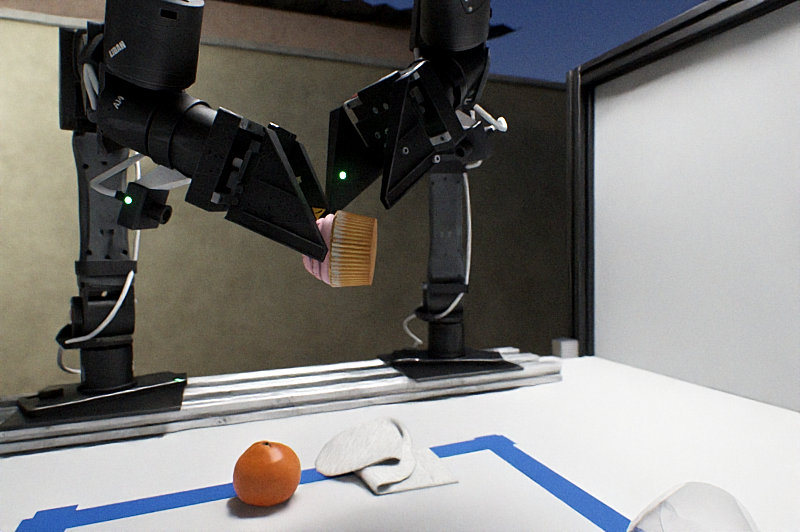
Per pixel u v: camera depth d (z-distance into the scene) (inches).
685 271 32.79
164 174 15.53
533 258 149.95
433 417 26.58
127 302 25.30
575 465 20.52
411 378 29.63
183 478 19.81
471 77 18.61
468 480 19.32
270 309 122.44
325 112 126.00
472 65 18.56
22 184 103.55
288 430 24.94
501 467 20.43
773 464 20.38
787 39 26.70
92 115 16.02
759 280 28.37
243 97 118.80
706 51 31.03
